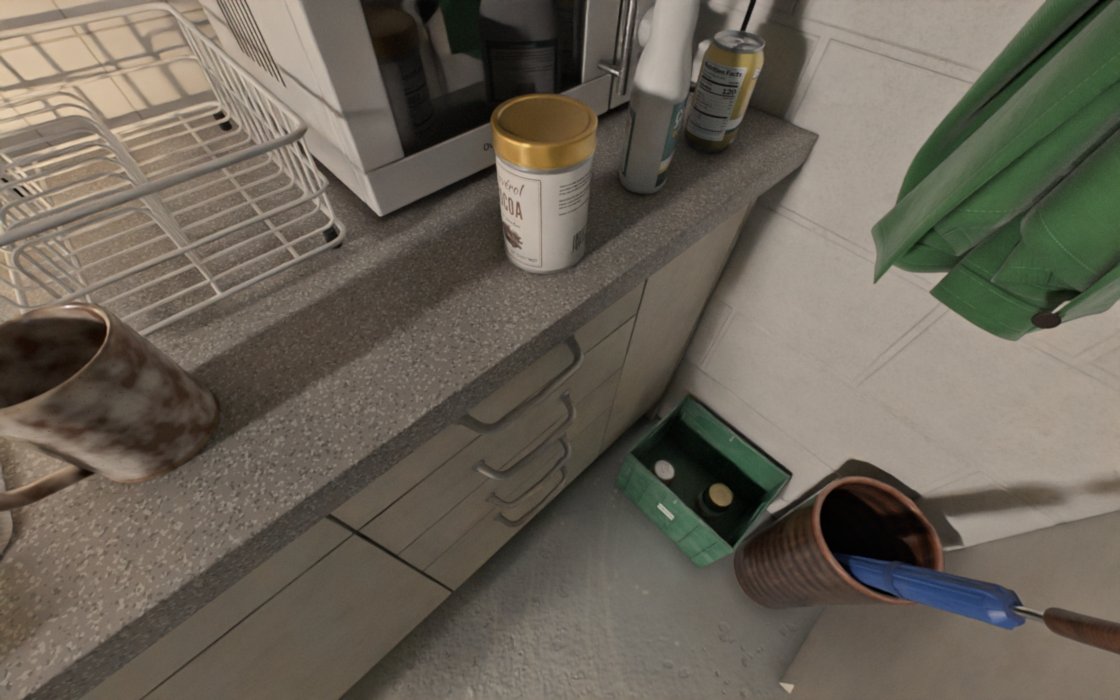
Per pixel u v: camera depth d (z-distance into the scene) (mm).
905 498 758
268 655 485
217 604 358
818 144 582
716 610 1036
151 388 261
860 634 830
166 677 372
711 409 1097
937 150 444
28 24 451
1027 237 345
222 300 361
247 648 441
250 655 455
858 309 668
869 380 722
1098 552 537
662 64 387
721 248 719
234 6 400
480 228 449
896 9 456
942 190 380
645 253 431
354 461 301
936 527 786
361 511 428
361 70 341
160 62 500
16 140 493
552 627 1011
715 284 840
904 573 578
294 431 313
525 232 375
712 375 1024
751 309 823
